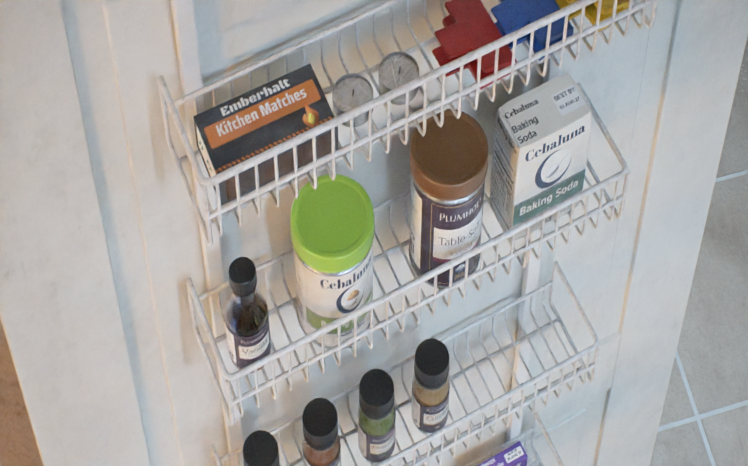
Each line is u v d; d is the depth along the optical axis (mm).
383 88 1359
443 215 1480
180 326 1562
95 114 1318
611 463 2301
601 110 1691
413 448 1694
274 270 1581
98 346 1511
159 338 1562
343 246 1431
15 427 2005
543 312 1912
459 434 1776
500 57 1367
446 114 1490
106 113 1324
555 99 1517
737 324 3330
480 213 1511
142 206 1417
